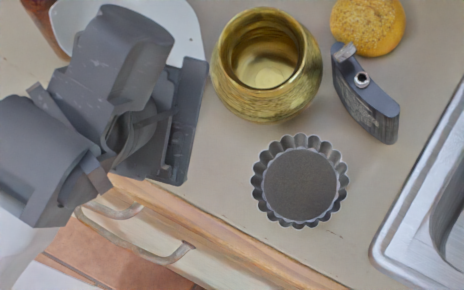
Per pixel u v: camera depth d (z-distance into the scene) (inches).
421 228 51.98
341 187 52.37
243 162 53.06
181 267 79.41
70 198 34.20
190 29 51.07
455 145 52.40
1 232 33.96
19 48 54.58
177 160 41.12
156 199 53.08
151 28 36.20
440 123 52.54
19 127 33.82
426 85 52.98
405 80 53.09
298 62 49.81
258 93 50.37
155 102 39.94
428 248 51.83
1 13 54.89
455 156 52.33
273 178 52.79
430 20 53.41
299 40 49.88
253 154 53.08
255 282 66.45
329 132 52.98
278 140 53.09
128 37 34.69
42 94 35.21
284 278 52.50
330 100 53.19
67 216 35.60
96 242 89.60
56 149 33.66
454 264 58.48
